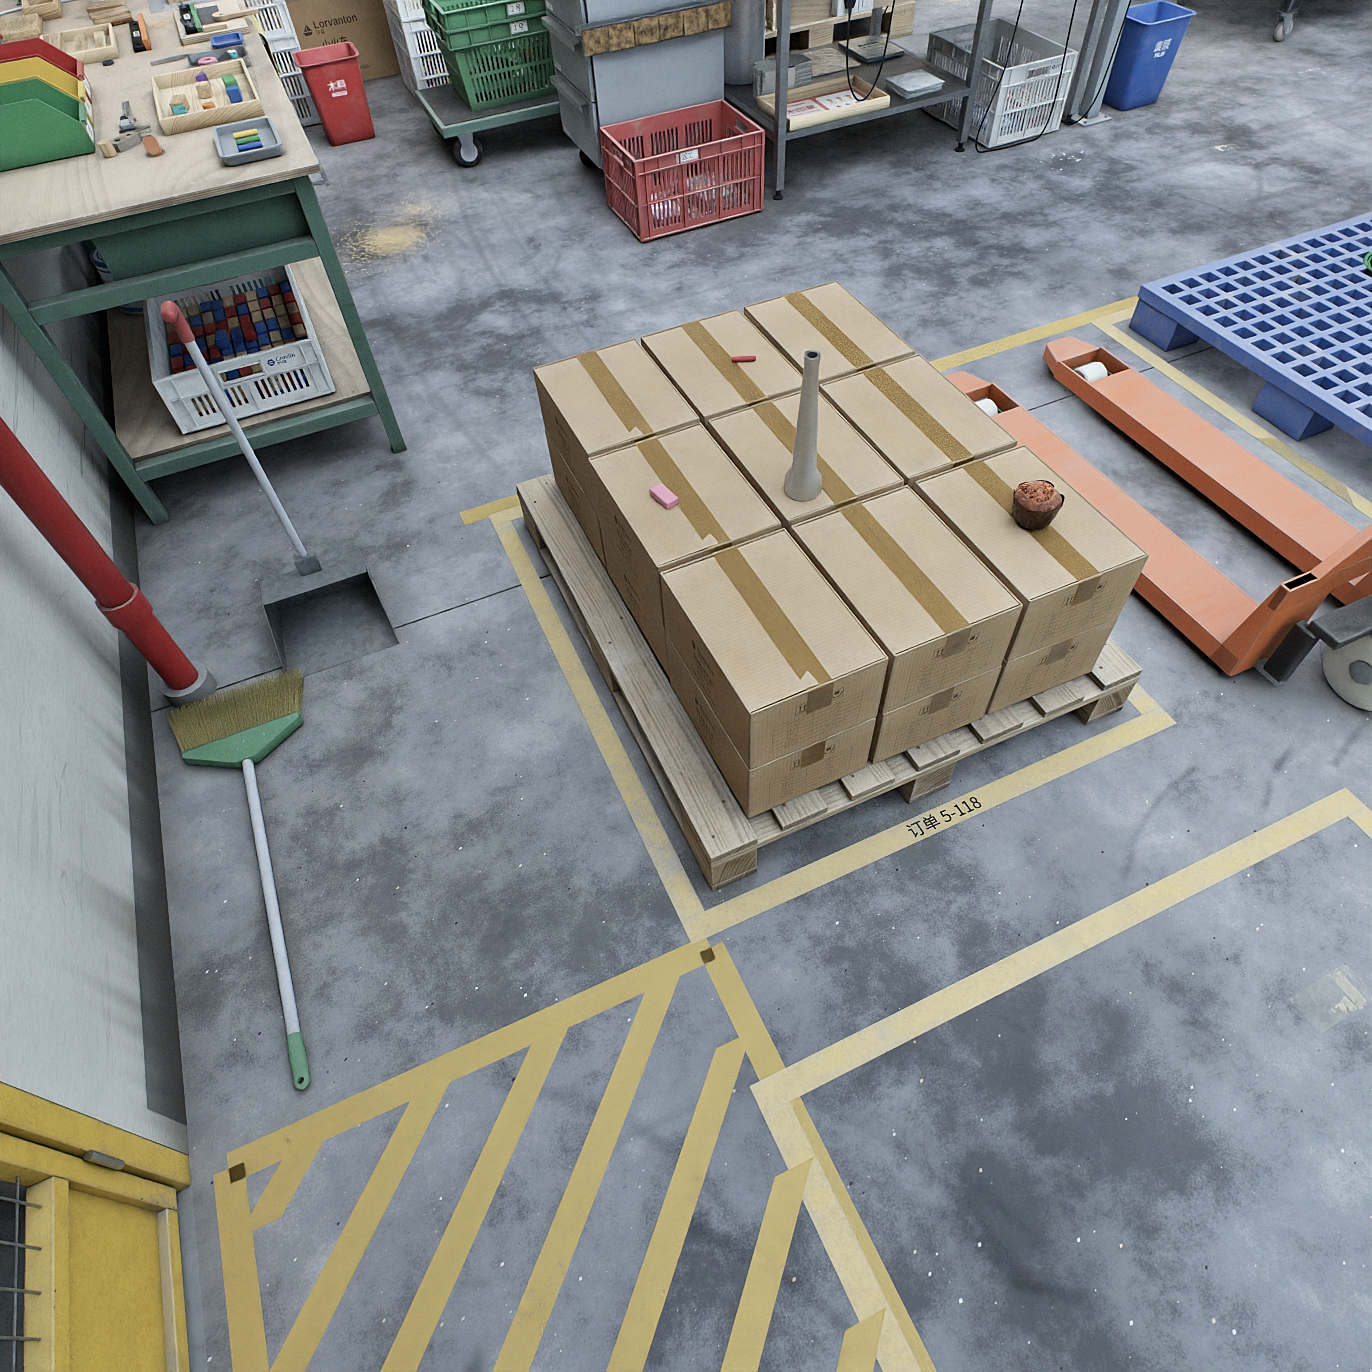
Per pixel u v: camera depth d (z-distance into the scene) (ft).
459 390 9.275
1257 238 10.364
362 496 8.290
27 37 8.745
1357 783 5.926
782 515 5.564
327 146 13.415
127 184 6.522
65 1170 3.875
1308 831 5.728
